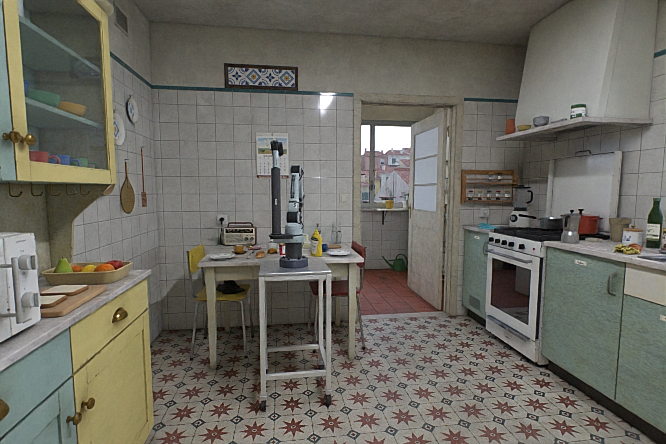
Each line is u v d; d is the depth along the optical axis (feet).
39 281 4.760
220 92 9.841
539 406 6.642
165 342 9.407
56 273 4.459
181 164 9.871
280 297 10.610
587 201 8.684
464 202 10.925
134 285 4.987
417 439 5.758
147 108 9.255
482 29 9.852
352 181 10.592
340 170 10.511
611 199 7.903
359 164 10.535
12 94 3.234
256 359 8.470
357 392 7.094
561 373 7.631
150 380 5.546
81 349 3.656
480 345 9.249
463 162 11.028
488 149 11.104
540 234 8.290
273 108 10.079
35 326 3.193
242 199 10.191
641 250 6.503
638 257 5.809
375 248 18.118
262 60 9.918
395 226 18.160
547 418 6.292
